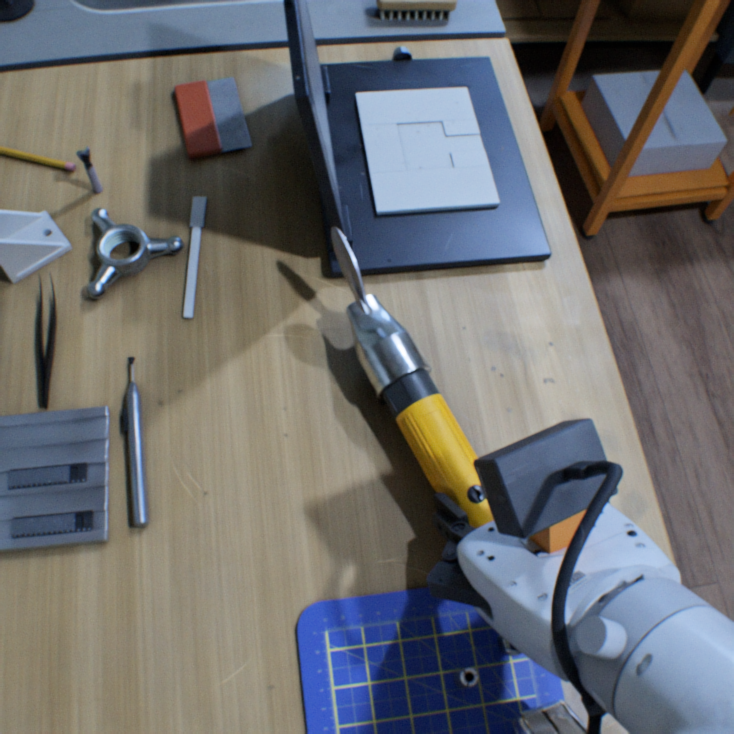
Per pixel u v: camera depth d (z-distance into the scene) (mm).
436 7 780
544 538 407
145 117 712
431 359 608
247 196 674
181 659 494
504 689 493
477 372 605
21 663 486
